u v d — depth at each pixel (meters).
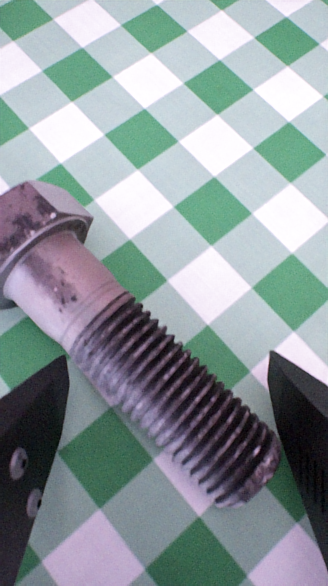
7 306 0.125
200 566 0.116
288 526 0.120
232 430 0.105
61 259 0.111
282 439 0.113
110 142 0.158
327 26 0.182
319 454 0.093
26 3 0.178
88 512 0.119
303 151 0.161
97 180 0.153
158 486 0.122
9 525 0.089
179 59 0.172
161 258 0.144
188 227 0.148
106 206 0.149
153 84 0.167
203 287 0.141
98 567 0.114
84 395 0.129
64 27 0.175
